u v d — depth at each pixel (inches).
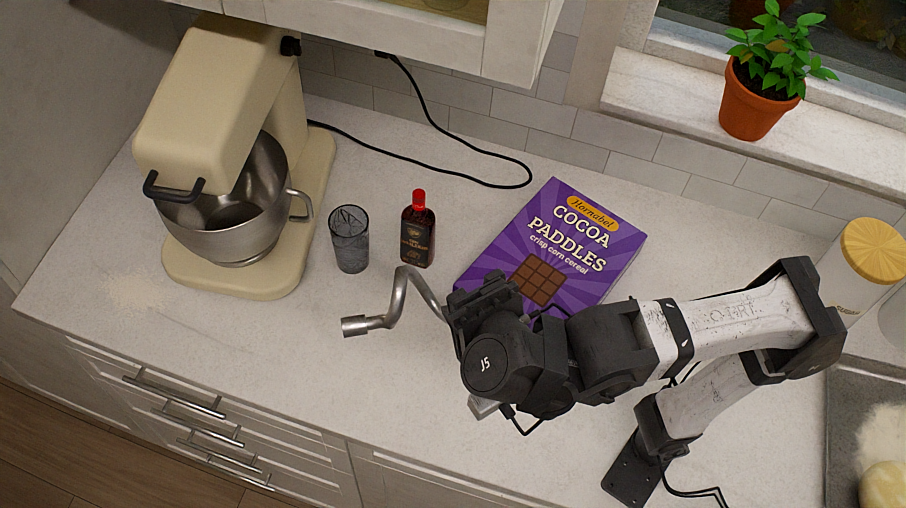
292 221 43.60
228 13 32.25
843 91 46.34
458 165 52.10
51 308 43.64
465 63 30.55
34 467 71.96
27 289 44.26
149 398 54.13
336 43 49.92
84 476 72.04
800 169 46.40
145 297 44.57
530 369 24.15
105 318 43.56
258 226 40.13
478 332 28.62
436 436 40.89
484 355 24.88
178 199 34.53
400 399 42.01
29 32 38.54
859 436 42.00
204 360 42.52
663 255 48.81
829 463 40.02
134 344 42.74
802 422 42.46
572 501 39.21
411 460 40.55
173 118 35.11
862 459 41.11
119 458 73.53
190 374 41.95
